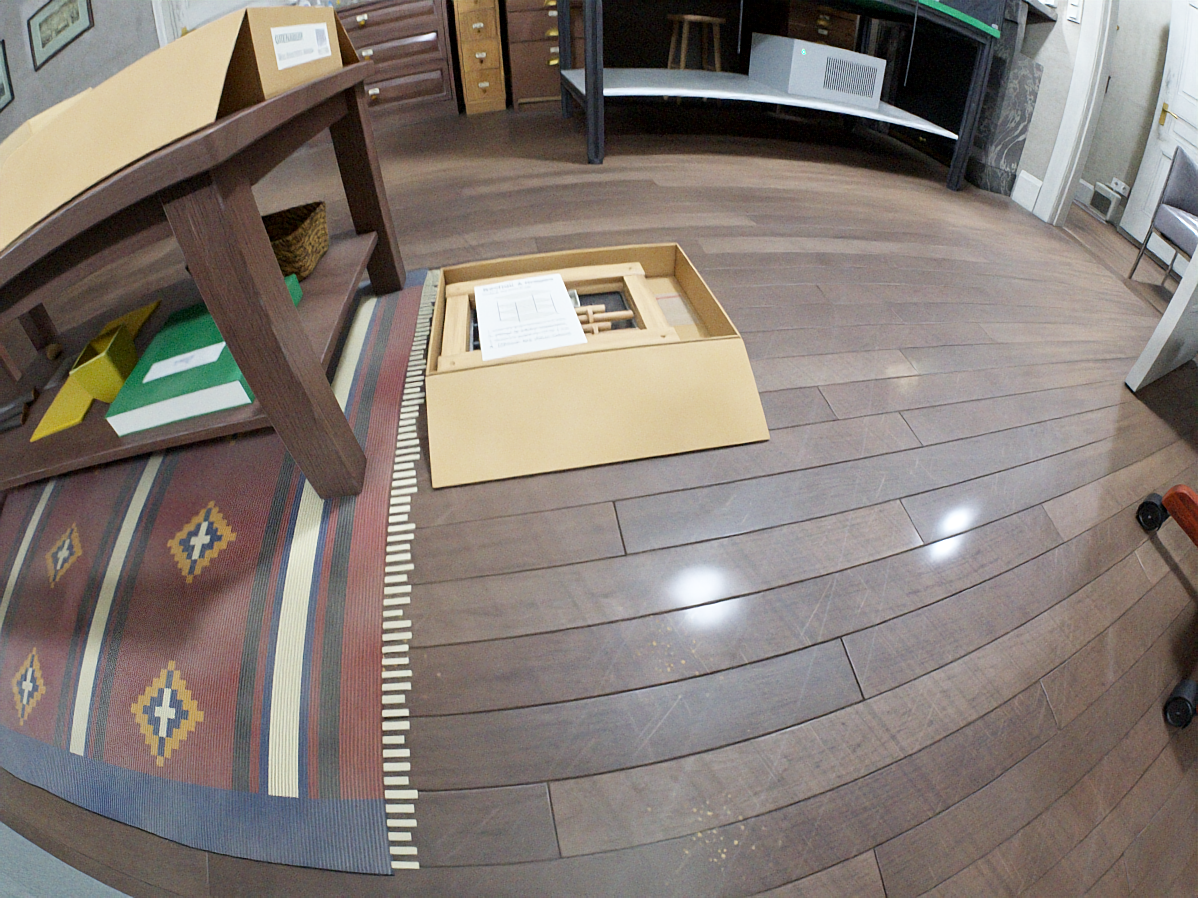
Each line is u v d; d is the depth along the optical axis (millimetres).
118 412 445
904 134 2088
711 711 414
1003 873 253
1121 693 339
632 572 514
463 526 553
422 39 1820
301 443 498
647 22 2194
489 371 628
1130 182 1696
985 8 970
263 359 409
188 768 336
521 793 367
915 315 851
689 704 420
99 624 426
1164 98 987
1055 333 855
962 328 831
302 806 335
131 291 1129
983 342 802
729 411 634
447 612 484
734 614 478
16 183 215
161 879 243
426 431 653
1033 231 1373
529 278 820
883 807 333
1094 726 326
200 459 621
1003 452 611
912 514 548
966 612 454
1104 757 296
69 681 362
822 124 2156
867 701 406
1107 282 1160
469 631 471
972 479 581
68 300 1241
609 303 825
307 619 467
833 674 428
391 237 832
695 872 316
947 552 508
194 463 616
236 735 372
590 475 600
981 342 802
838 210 1209
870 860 301
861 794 345
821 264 969
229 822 308
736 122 1966
